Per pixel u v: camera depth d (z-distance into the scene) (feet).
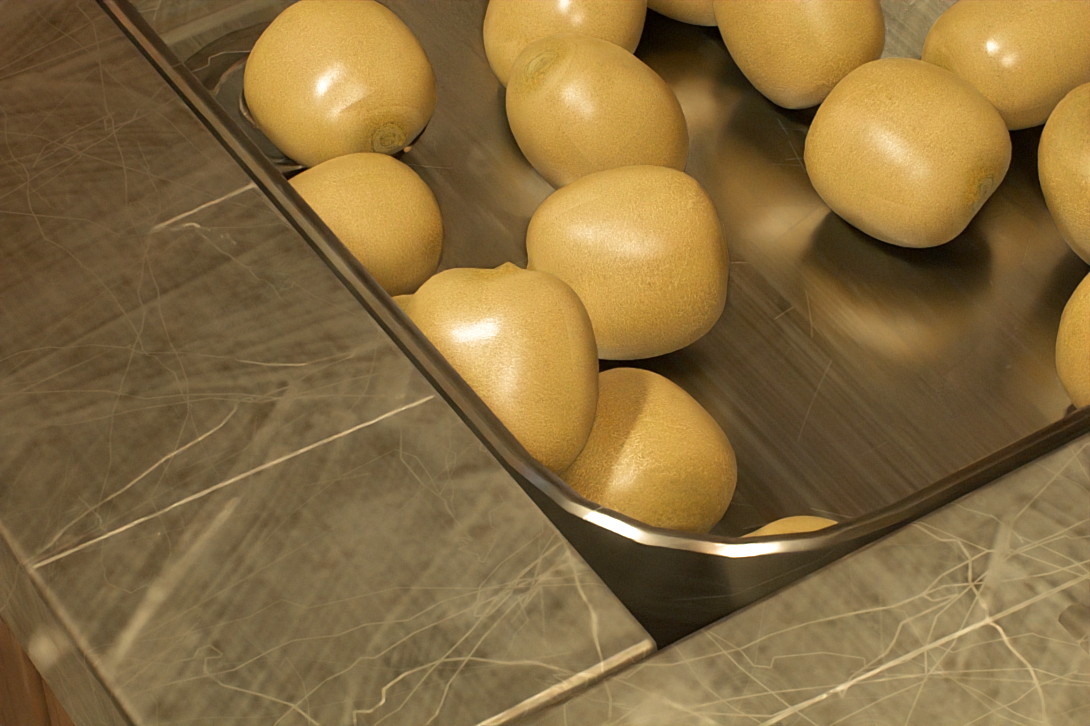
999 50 2.744
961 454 2.570
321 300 1.800
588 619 1.624
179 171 1.883
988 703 1.577
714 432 2.446
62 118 1.921
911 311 2.690
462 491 1.691
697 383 2.637
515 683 1.596
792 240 2.758
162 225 1.849
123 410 1.742
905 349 2.658
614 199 2.576
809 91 2.803
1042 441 1.706
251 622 1.630
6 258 1.833
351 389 1.748
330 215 2.590
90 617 1.636
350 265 1.822
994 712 1.573
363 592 1.642
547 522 1.675
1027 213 2.774
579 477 2.411
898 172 2.664
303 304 1.798
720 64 2.932
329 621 1.629
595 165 2.684
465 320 2.343
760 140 2.854
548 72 2.687
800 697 1.584
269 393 1.748
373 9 2.792
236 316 1.793
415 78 2.764
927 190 2.662
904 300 2.700
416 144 2.865
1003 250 2.741
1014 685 1.585
